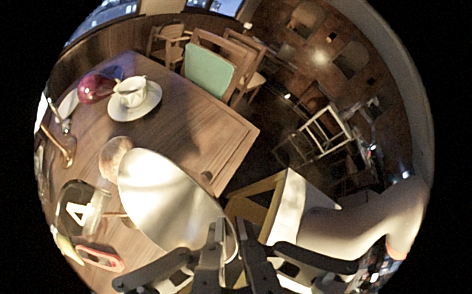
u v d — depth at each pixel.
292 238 0.286
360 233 0.135
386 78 0.698
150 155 0.088
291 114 2.045
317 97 2.108
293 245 0.056
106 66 0.249
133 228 0.146
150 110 0.250
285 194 0.346
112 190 0.159
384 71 0.647
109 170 0.140
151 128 0.252
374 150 1.627
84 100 0.120
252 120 1.530
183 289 0.376
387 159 1.558
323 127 2.469
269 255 0.056
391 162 1.464
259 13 1.313
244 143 0.337
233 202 0.778
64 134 0.096
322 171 1.715
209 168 0.269
